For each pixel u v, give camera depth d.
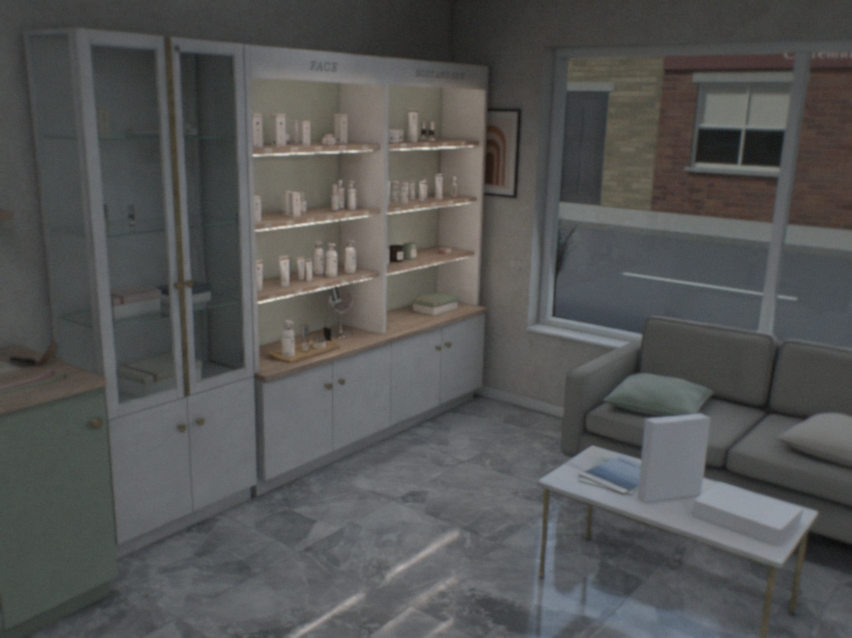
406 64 4.194
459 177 4.998
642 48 4.419
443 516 3.769
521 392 5.166
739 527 2.836
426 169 4.982
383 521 3.711
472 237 5.021
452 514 3.789
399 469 4.243
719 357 4.059
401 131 4.497
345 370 4.162
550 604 3.122
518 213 4.936
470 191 4.967
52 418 2.743
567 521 3.750
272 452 3.857
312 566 3.340
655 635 2.956
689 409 3.717
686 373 4.164
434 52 4.889
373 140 4.210
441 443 4.582
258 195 3.994
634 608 3.111
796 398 3.852
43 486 2.762
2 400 2.621
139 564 3.330
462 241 5.073
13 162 3.084
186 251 3.306
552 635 2.940
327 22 4.184
